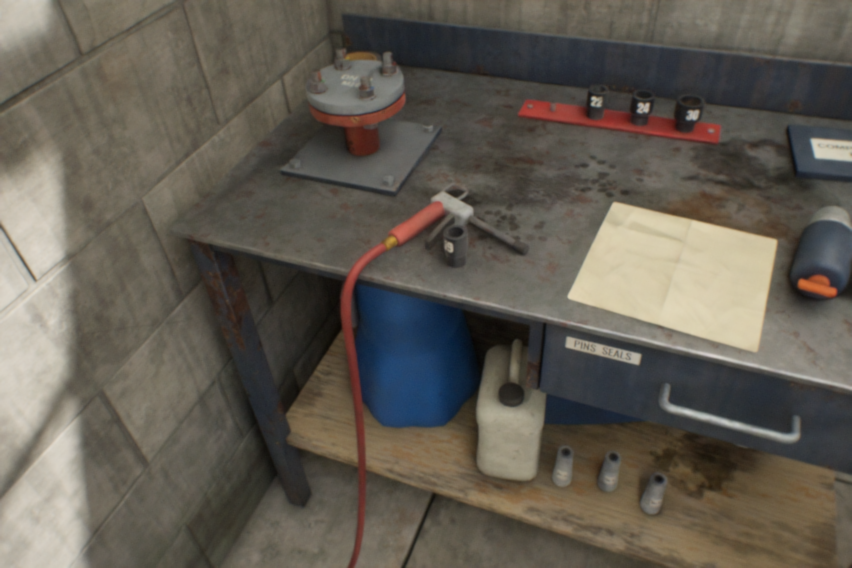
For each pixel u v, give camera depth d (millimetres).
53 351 991
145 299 1150
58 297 978
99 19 939
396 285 956
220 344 1390
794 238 974
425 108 1317
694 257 953
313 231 1048
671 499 1350
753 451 1419
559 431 1482
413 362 1413
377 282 967
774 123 1206
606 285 921
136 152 1058
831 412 827
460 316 1482
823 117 1212
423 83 1396
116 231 1055
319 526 1649
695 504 1339
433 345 1402
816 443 870
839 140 1130
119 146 1023
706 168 1115
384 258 991
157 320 1191
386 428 1513
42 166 906
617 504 1348
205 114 1191
